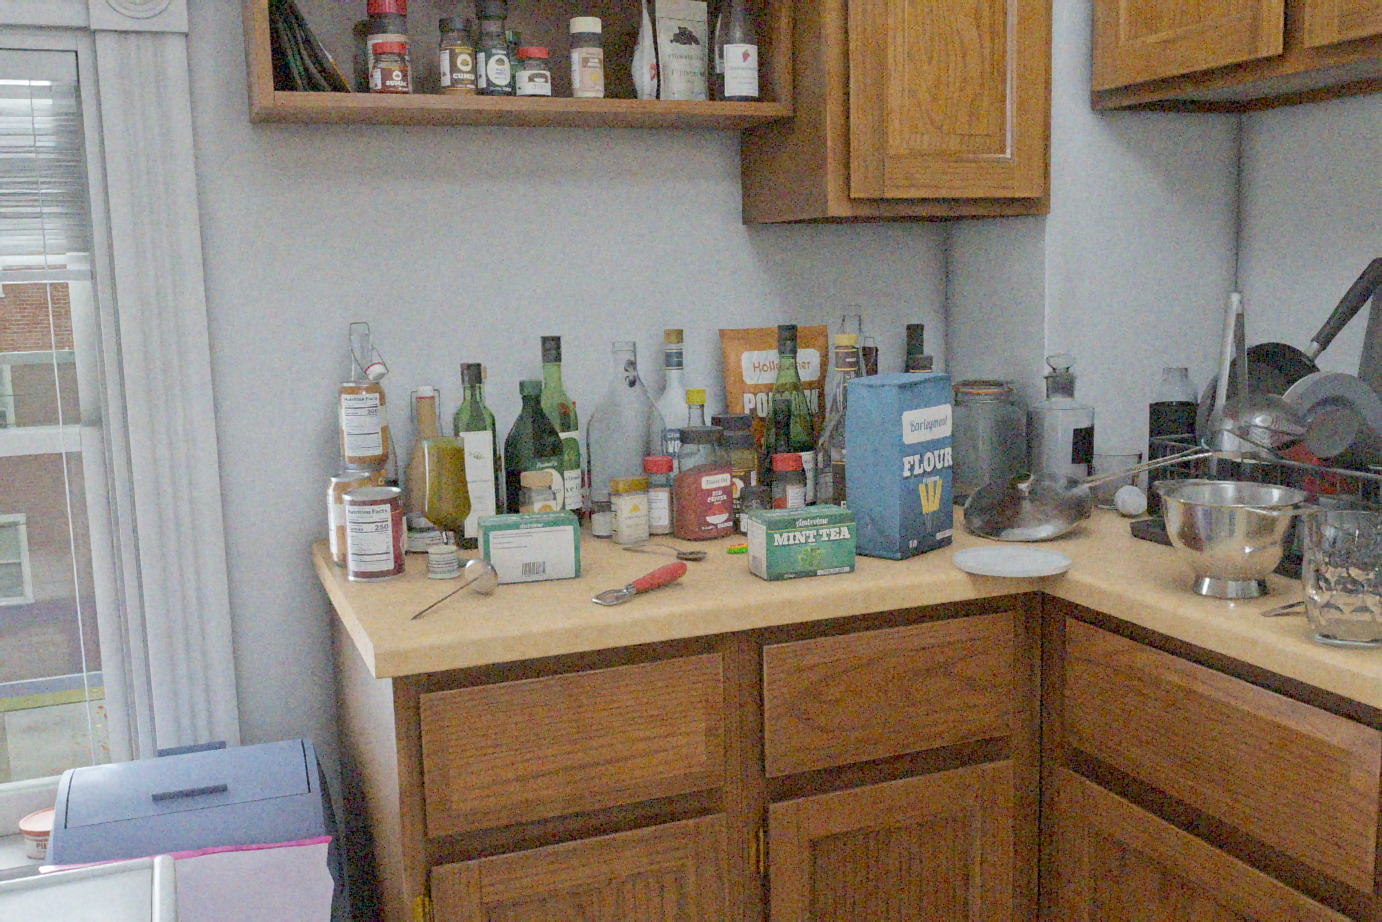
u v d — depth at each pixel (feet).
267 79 5.578
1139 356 7.096
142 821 5.390
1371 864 4.176
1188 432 6.375
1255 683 4.647
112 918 2.536
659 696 5.061
